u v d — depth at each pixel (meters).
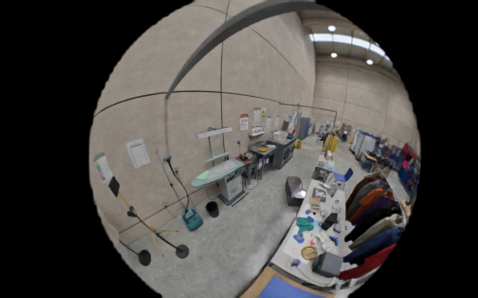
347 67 5.753
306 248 0.720
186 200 1.819
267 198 2.439
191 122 1.500
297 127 6.758
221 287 0.714
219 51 1.276
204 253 1.169
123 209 0.713
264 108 3.008
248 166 2.638
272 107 3.357
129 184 0.840
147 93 0.779
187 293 0.456
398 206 0.298
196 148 1.737
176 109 1.220
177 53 0.809
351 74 5.853
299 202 2.110
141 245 0.804
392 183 2.315
